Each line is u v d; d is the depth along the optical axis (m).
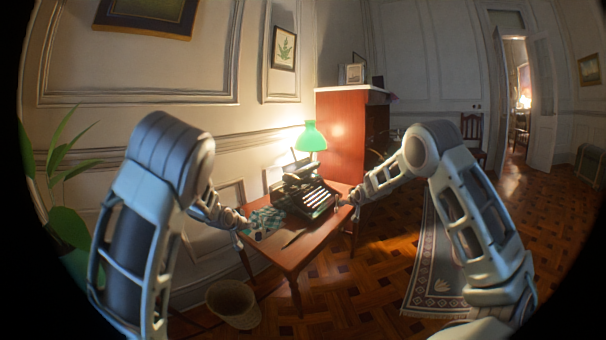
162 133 0.122
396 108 3.045
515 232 0.077
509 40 3.198
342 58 1.932
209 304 0.313
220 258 0.633
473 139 2.107
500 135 1.790
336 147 1.272
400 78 2.988
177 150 0.121
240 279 0.673
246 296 0.511
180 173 0.115
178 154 0.120
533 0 1.024
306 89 1.370
